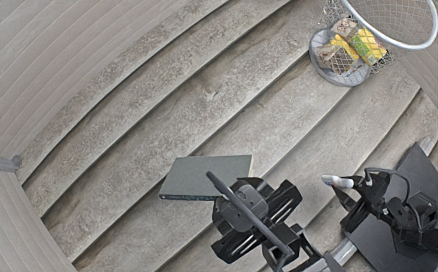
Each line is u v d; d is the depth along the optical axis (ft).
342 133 2.575
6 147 2.214
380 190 1.479
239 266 2.348
